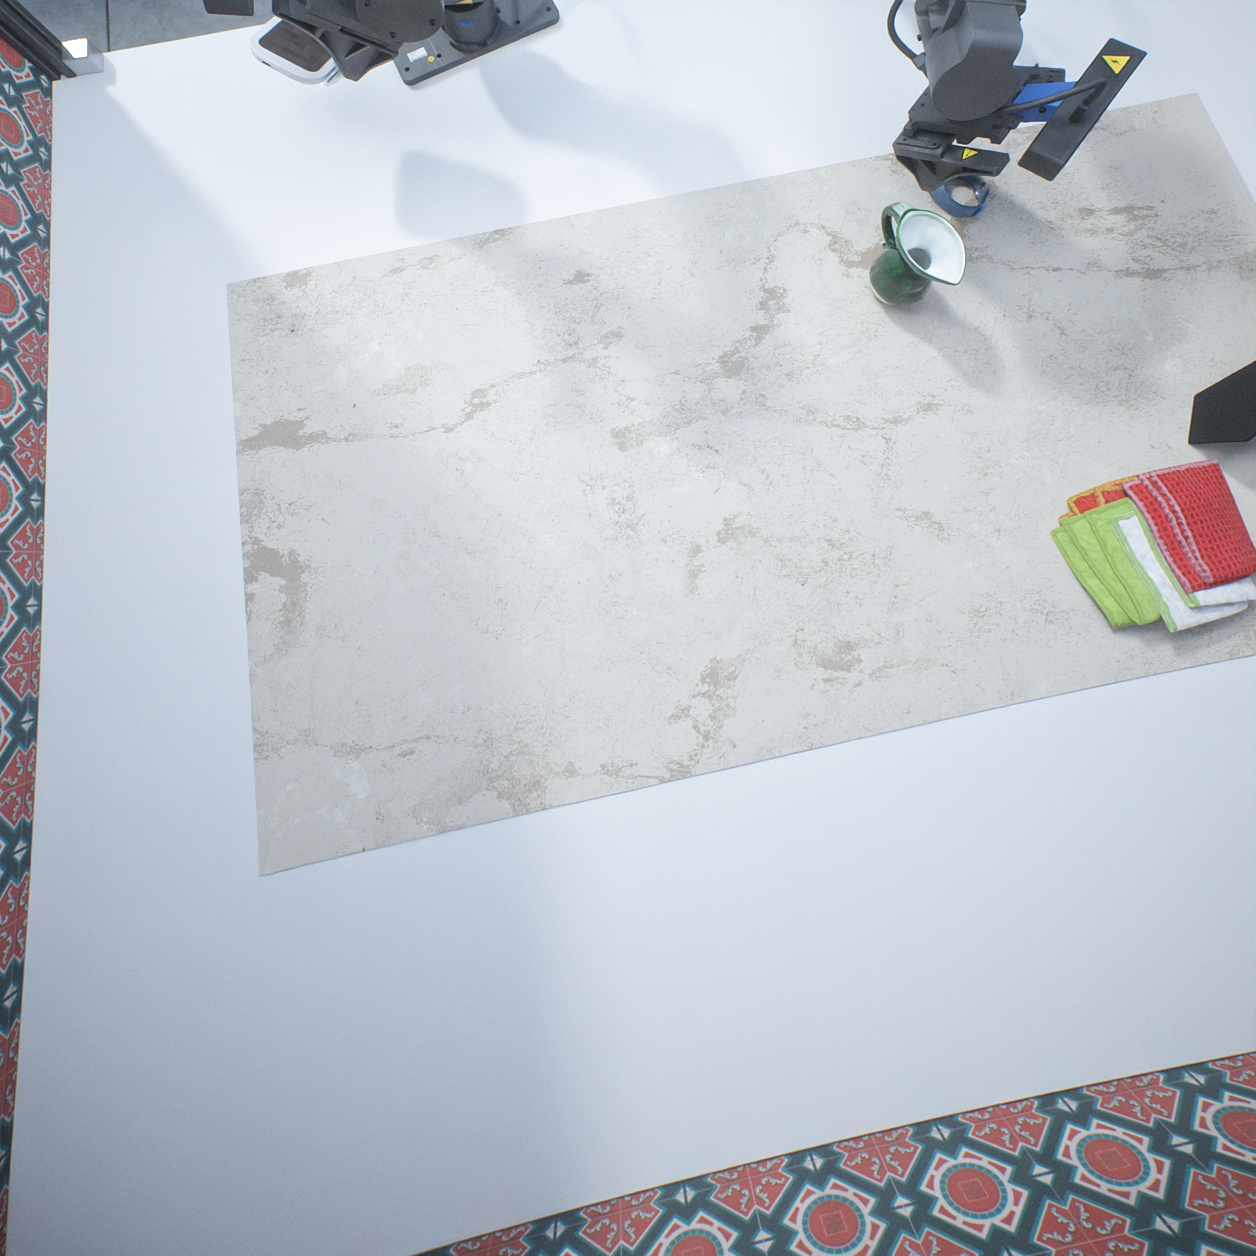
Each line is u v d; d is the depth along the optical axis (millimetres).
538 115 825
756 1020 580
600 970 591
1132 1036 574
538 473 706
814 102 822
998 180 786
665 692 647
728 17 858
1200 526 640
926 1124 559
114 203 805
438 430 720
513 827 621
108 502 709
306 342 750
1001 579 668
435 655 660
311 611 674
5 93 773
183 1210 557
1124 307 741
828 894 602
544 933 599
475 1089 572
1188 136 796
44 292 768
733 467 703
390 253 777
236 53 859
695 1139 560
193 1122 571
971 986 584
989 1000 581
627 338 744
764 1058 573
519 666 656
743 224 778
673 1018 581
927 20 582
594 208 789
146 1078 580
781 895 603
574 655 658
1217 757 626
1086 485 691
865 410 717
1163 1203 474
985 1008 580
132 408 736
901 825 615
